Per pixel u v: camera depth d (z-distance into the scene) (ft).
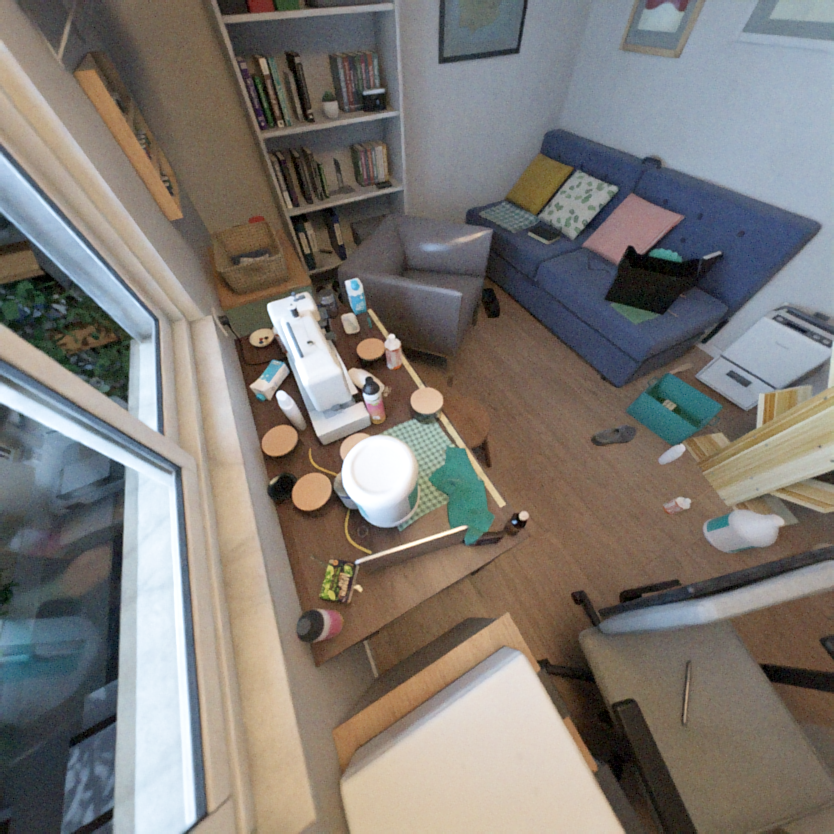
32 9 2.352
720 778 2.455
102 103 2.766
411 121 6.547
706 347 7.064
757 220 5.209
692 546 4.790
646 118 6.439
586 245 7.118
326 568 2.560
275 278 4.483
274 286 4.558
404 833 1.430
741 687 2.736
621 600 3.296
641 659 2.866
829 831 2.567
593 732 3.665
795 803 2.377
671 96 5.969
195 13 4.411
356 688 2.929
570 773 1.523
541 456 5.725
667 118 6.146
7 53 1.762
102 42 4.239
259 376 3.809
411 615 4.372
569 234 7.396
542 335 7.574
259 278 4.382
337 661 2.735
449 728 1.623
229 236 4.787
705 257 5.591
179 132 5.167
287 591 2.321
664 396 6.256
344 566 2.467
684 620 1.839
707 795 2.402
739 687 2.738
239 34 4.679
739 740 2.563
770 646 4.077
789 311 5.307
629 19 6.007
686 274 5.483
